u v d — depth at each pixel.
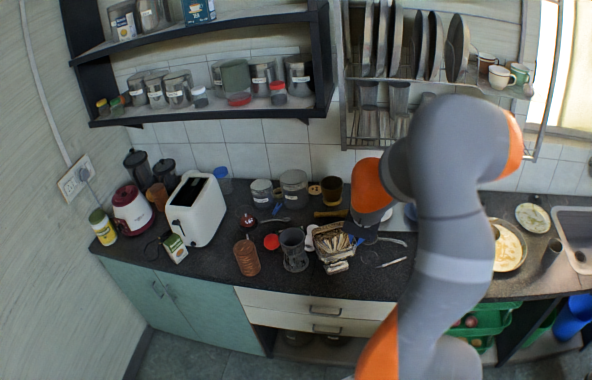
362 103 1.145
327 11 1.017
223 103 1.179
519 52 0.968
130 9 1.009
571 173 1.214
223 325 1.449
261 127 1.427
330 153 1.445
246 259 1.093
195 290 1.283
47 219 1.060
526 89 0.816
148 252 1.271
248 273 1.139
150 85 1.171
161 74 1.191
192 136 1.526
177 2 1.119
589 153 1.120
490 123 0.423
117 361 1.428
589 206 1.194
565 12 0.856
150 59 1.303
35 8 0.793
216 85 1.201
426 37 0.831
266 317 1.297
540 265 1.012
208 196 1.261
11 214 0.852
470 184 0.431
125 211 1.279
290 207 1.410
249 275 1.146
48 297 1.021
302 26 1.124
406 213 1.302
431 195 0.448
